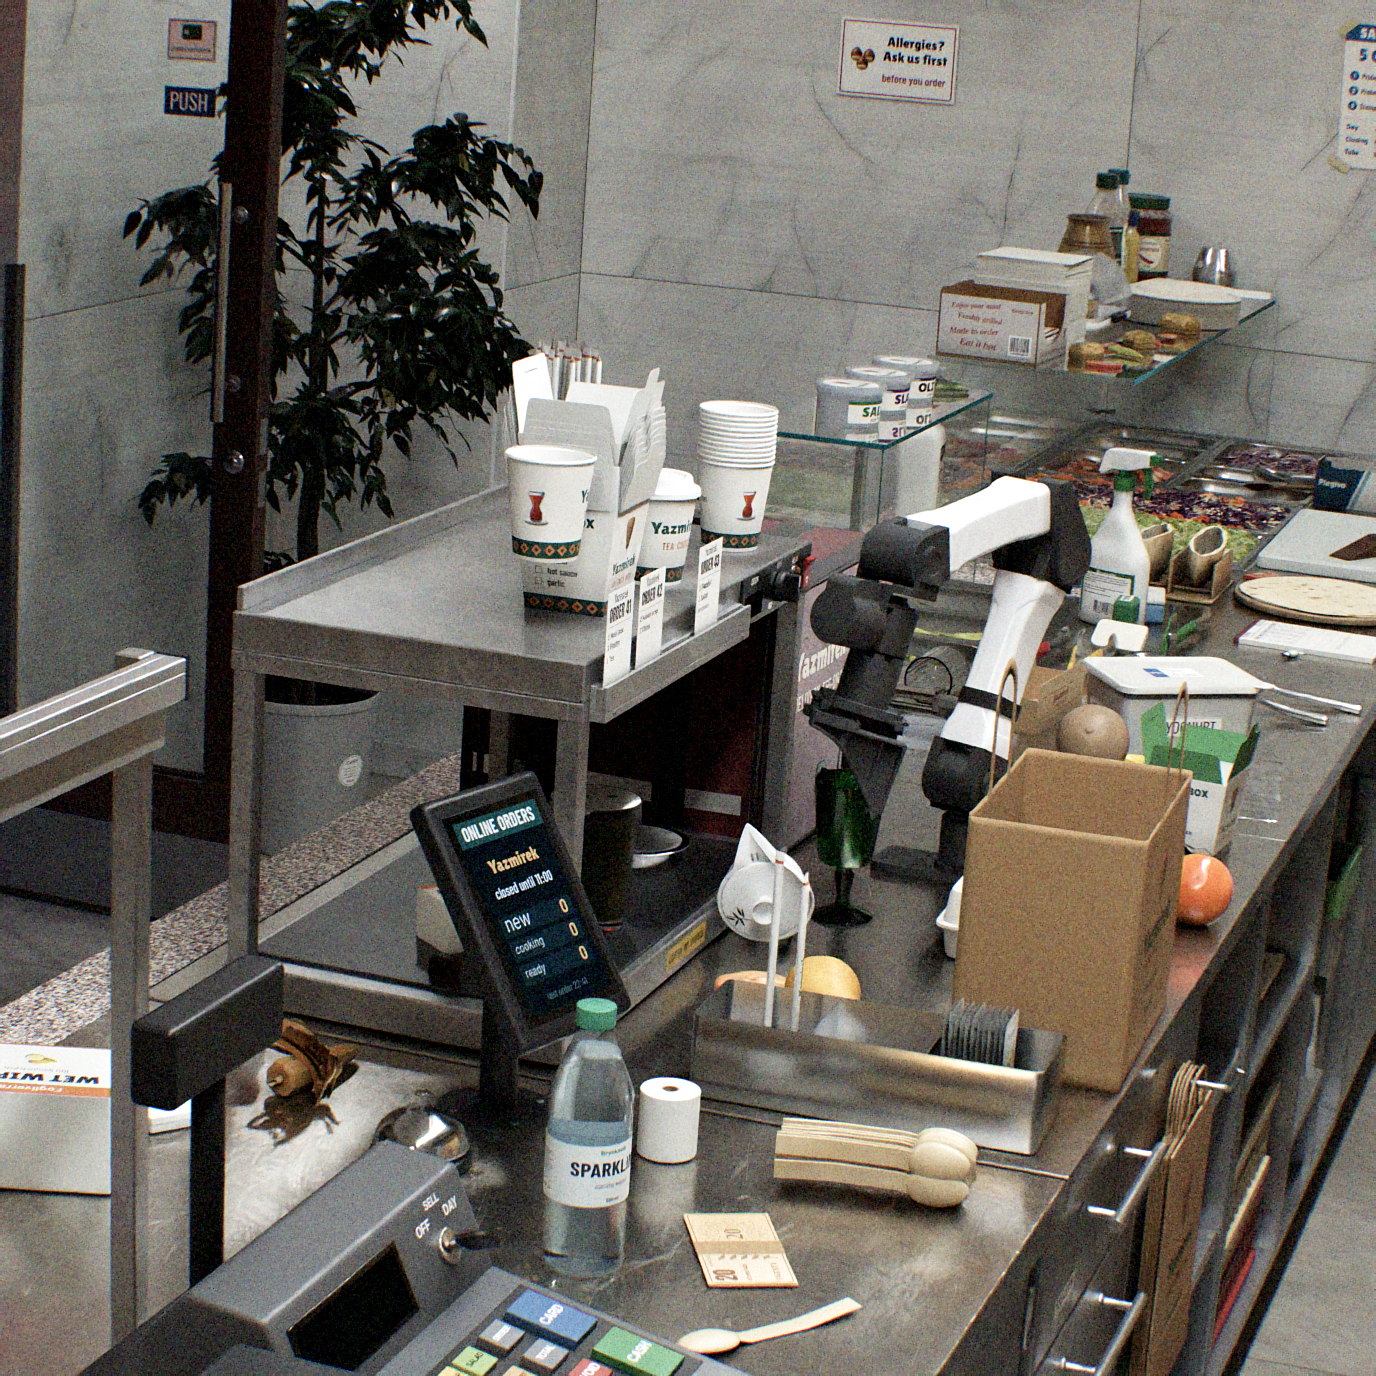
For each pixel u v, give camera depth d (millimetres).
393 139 6500
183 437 6359
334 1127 2599
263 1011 1948
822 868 3390
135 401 6147
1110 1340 3021
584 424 2785
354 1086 2692
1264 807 3730
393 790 3573
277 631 2763
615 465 2789
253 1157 2525
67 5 5660
